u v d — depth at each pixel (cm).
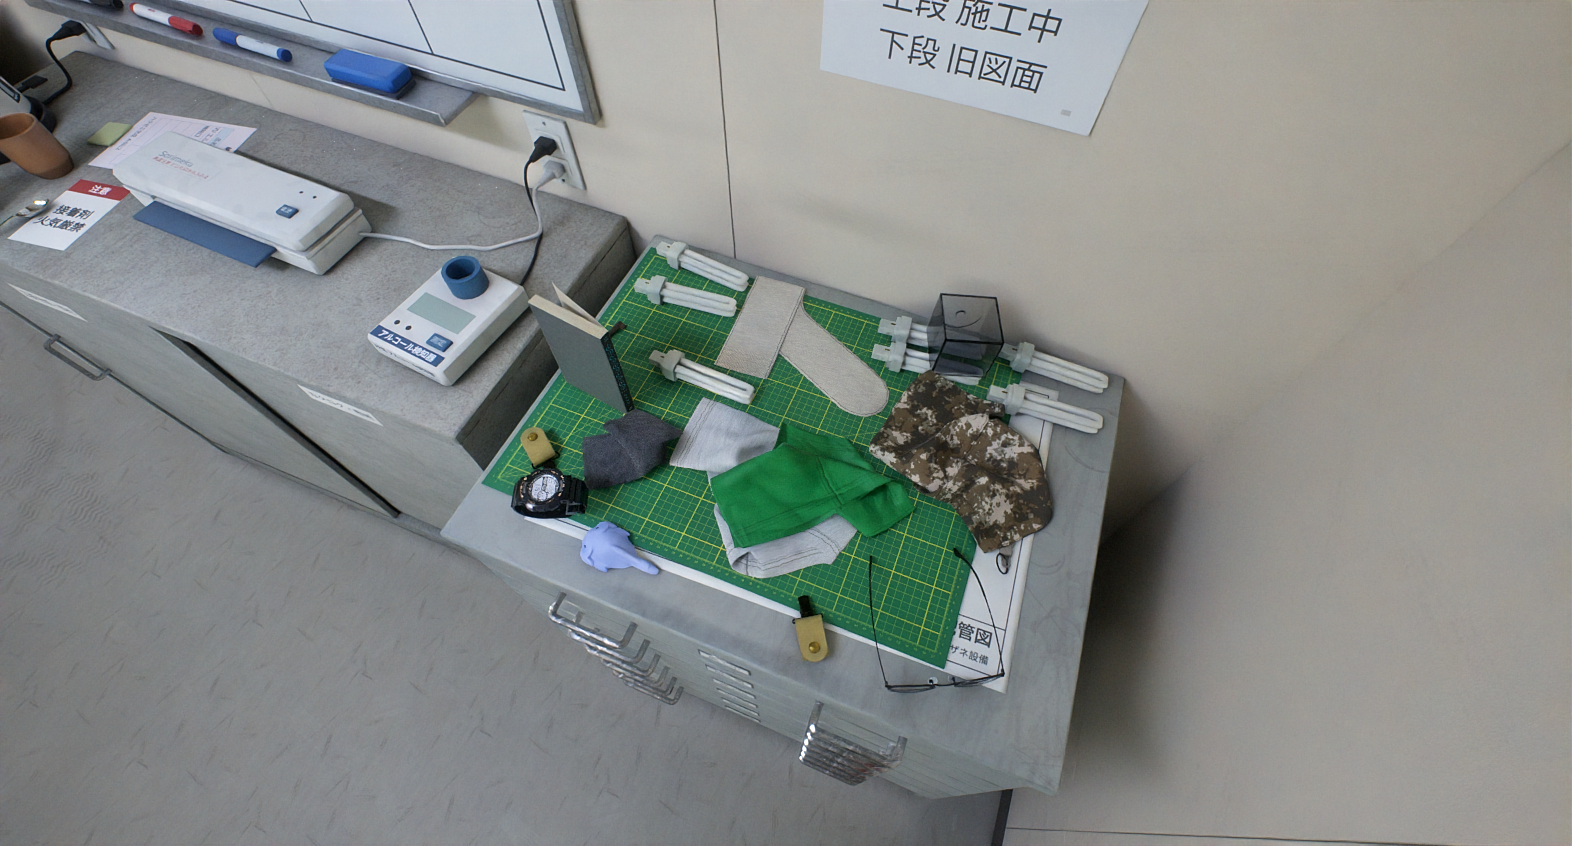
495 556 78.4
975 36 64.8
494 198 107.7
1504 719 43.6
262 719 146.1
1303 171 63.7
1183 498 103.2
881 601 76.1
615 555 76.5
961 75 68.4
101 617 157.0
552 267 99.9
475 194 108.1
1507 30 50.4
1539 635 43.2
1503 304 55.3
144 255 99.6
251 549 166.4
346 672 151.6
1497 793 42.4
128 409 187.1
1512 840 40.6
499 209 106.3
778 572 77.2
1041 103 67.5
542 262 100.4
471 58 90.0
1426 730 48.8
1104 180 71.9
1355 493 65.1
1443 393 58.4
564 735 145.6
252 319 93.6
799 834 136.8
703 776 142.0
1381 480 62.2
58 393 189.4
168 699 147.9
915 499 82.9
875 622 74.8
